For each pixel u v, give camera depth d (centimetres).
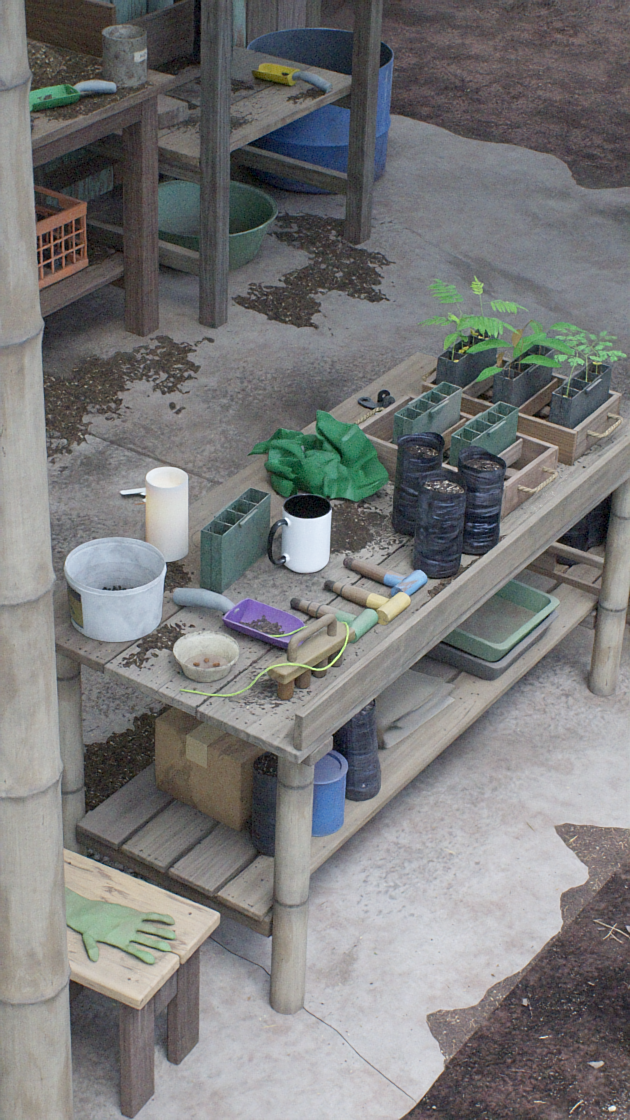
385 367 581.9
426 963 383.9
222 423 552.4
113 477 527.4
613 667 451.2
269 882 370.5
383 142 687.3
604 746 440.2
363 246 649.7
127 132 563.7
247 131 592.5
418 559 377.9
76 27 569.5
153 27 628.6
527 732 443.4
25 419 213.1
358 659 356.9
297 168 653.6
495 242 655.1
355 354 588.0
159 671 352.4
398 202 679.5
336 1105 354.5
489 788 427.2
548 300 621.0
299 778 343.9
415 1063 363.1
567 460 413.9
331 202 677.9
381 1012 373.1
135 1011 338.9
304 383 572.4
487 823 417.9
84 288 575.2
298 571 378.0
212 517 394.3
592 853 411.8
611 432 426.4
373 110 631.0
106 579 370.1
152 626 361.3
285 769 343.4
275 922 362.3
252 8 700.3
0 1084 263.0
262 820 372.1
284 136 673.9
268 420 554.3
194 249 621.9
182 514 376.7
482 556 385.3
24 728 232.6
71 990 371.4
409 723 407.7
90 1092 355.3
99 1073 359.0
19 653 227.2
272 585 375.3
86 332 594.5
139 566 368.2
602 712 450.1
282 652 358.0
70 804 382.6
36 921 247.9
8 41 192.6
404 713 404.9
